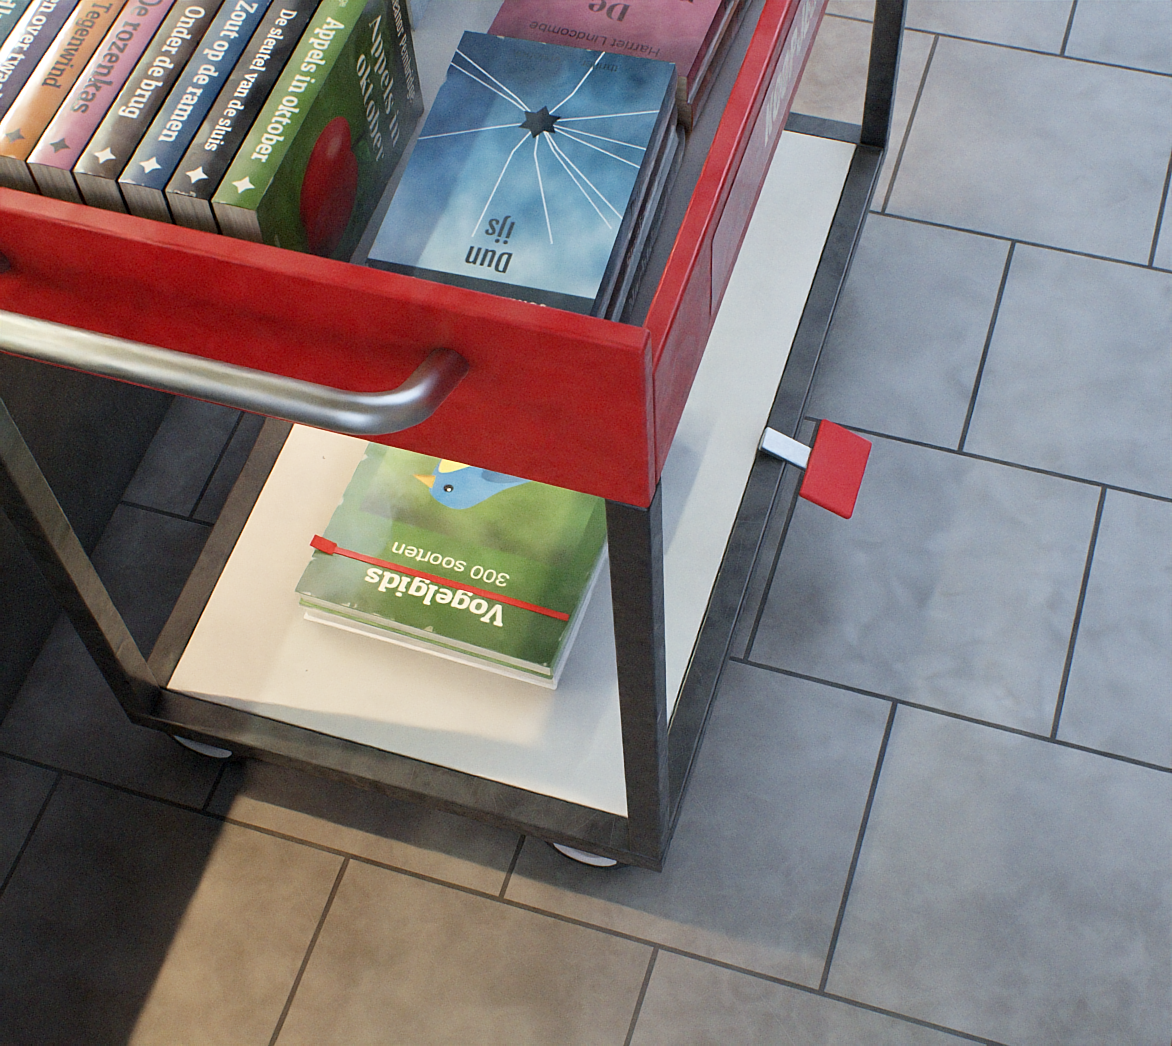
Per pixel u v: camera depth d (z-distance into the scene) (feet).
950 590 5.916
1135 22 7.221
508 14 3.811
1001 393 6.315
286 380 3.017
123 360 3.062
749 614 5.910
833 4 7.368
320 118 3.382
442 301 3.085
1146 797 5.504
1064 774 5.557
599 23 3.782
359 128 3.581
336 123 3.462
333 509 5.604
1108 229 6.673
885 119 6.151
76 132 3.320
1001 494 6.098
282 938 5.420
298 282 3.153
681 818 5.551
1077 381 6.324
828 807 5.543
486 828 5.569
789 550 6.029
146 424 6.330
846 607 5.904
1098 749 5.594
